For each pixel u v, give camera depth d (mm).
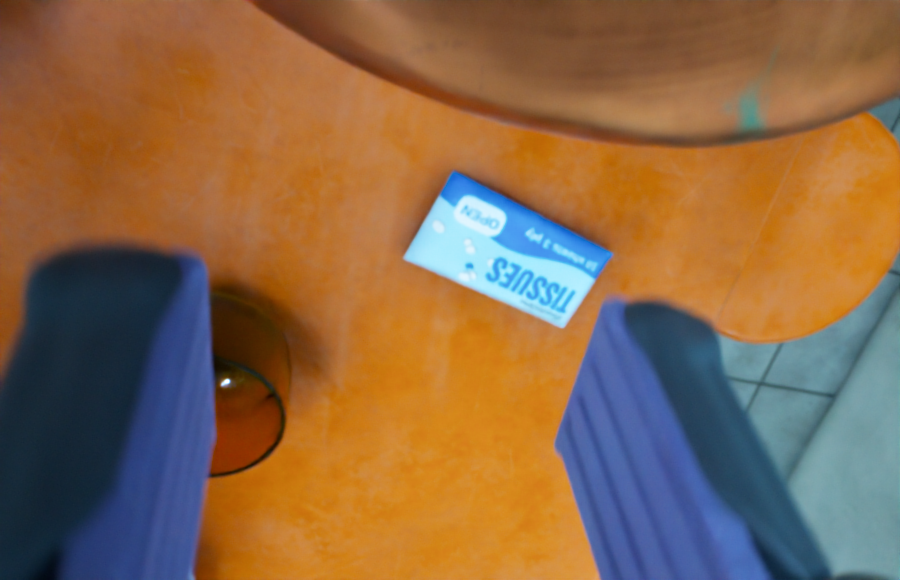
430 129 411
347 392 489
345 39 191
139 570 50
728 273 530
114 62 345
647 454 77
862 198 889
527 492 589
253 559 542
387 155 412
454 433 535
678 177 476
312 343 461
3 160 352
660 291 521
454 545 597
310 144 395
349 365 478
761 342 967
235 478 498
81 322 60
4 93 337
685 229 499
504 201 435
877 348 1605
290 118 385
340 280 444
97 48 339
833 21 219
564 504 609
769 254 896
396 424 515
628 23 202
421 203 433
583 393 95
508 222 437
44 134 352
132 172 375
